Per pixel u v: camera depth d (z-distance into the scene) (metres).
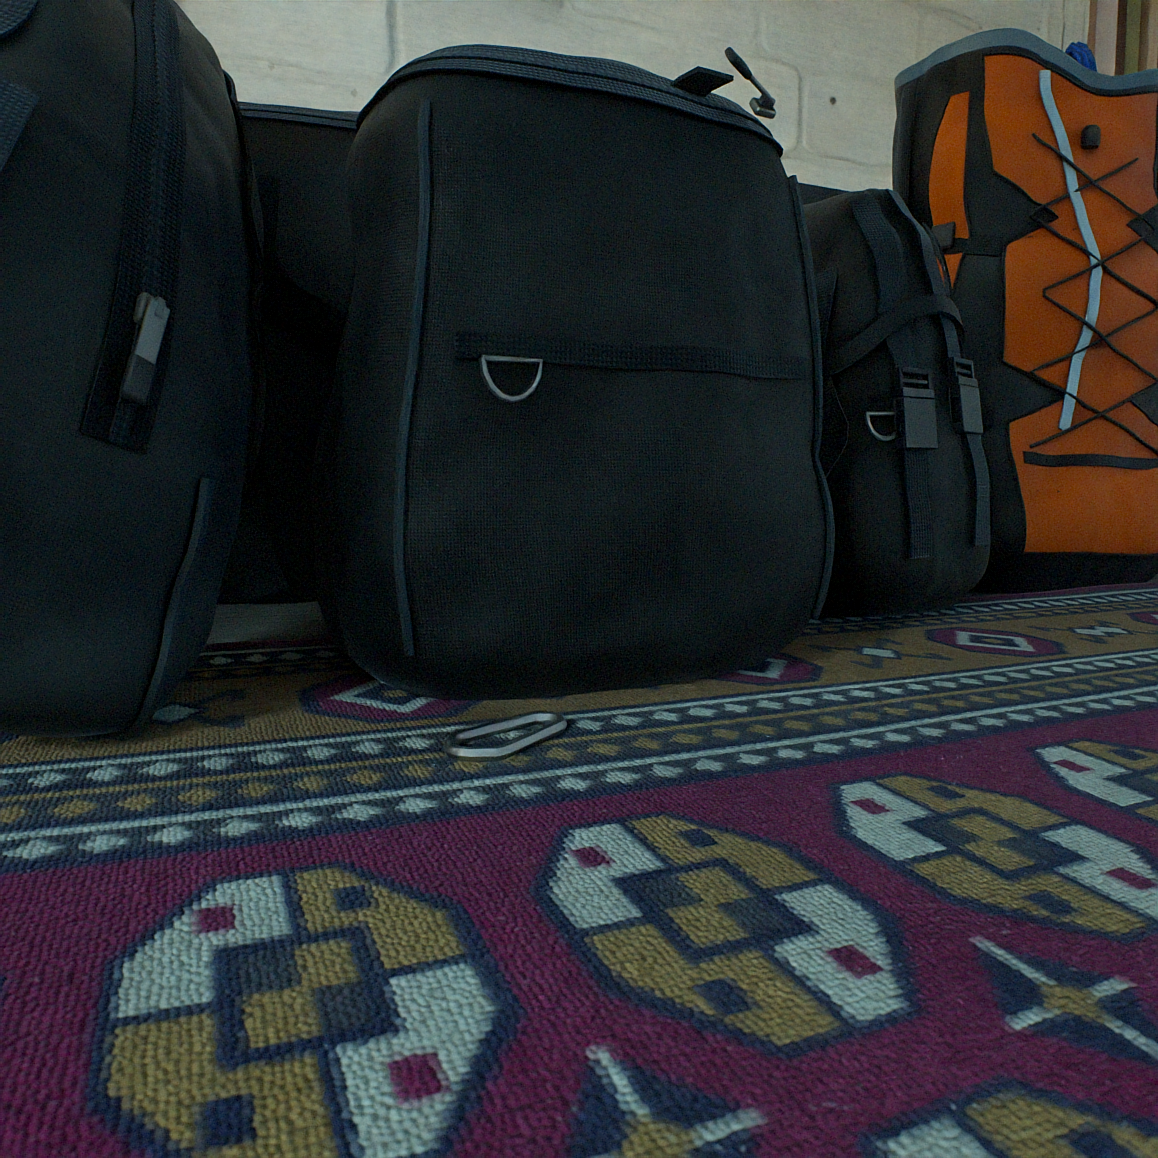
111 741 0.362
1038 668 0.533
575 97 0.416
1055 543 0.824
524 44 1.140
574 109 0.414
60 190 0.316
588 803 0.314
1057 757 0.371
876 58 1.327
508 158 0.403
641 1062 0.180
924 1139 0.159
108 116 0.345
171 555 0.352
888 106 1.347
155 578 0.349
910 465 0.624
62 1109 0.159
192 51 0.436
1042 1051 0.183
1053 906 0.246
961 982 0.209
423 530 0.402
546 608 0.425
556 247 0.415
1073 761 0.366
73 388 0.314
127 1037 0.181
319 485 0.459
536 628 0.423
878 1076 0.176
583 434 0.435
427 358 0.402
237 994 0.198
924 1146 0.157
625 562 0.437
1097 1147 0.155
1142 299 0.847
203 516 0.358
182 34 0.436
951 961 0.218
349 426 0.421
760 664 0.529
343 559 0.426
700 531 0.449
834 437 0.632
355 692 0.444
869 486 0.622
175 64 0.403
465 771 0.342
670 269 0.441
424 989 0.203
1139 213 0.838
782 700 0.452
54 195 0.313
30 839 0.268
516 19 1.130
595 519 0.432
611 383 0.439
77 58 0.342
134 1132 0.155
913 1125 0.162
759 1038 0.188
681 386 0.442
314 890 0.247
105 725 0.349
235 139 0.442
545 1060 0.180
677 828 0.295
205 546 0.373
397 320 0.402
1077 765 0.361
